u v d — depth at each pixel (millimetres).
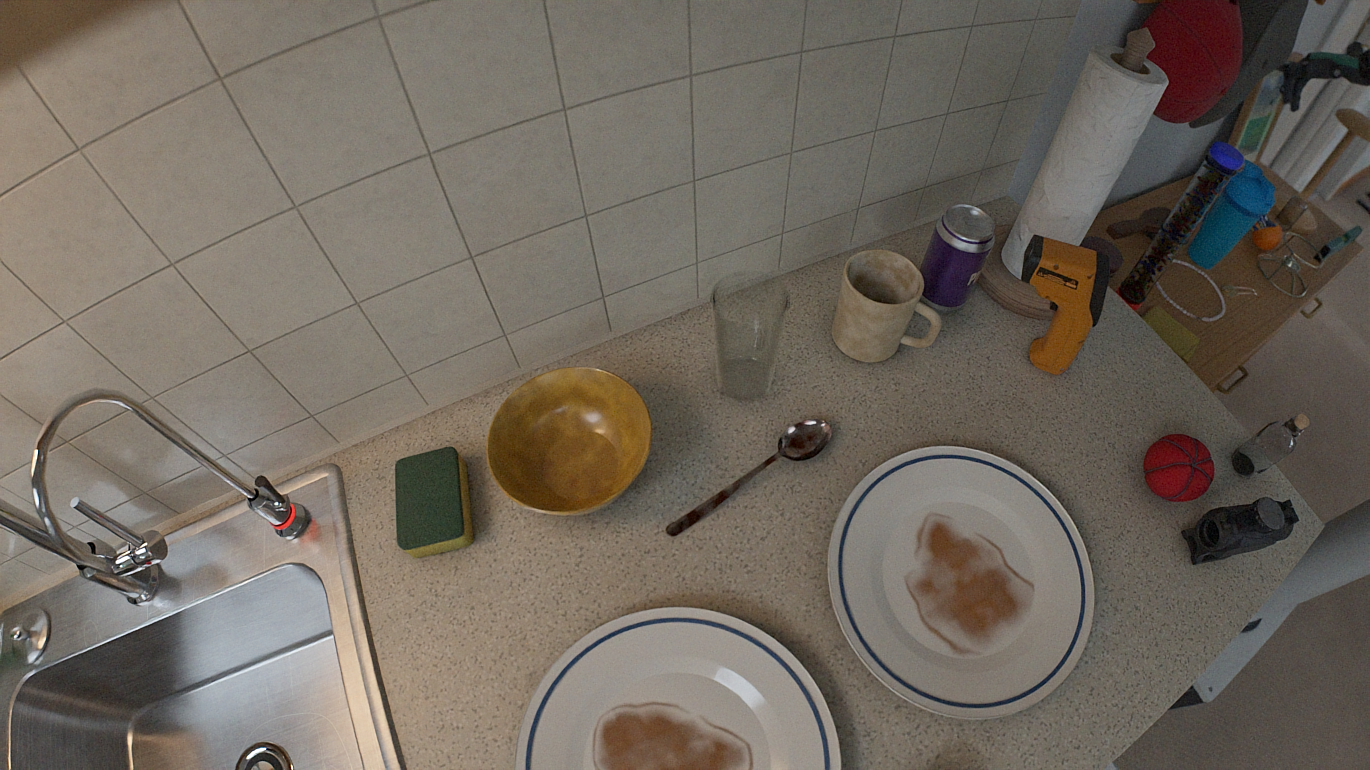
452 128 390
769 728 422
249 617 534
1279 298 852
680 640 456
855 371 617
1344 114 786
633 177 501
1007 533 505
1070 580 465
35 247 277
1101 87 454
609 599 491
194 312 384
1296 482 1446
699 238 597
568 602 489
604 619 481
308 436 545
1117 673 430
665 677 449
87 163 266
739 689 440
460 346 559
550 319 590
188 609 479
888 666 435
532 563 509
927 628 462
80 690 476
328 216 391
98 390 305
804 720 417
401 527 495
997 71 584
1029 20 539
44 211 267
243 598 508
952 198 742
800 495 541
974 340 638
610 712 434
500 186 447
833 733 406
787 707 425
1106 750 395
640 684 446
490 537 523
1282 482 518
